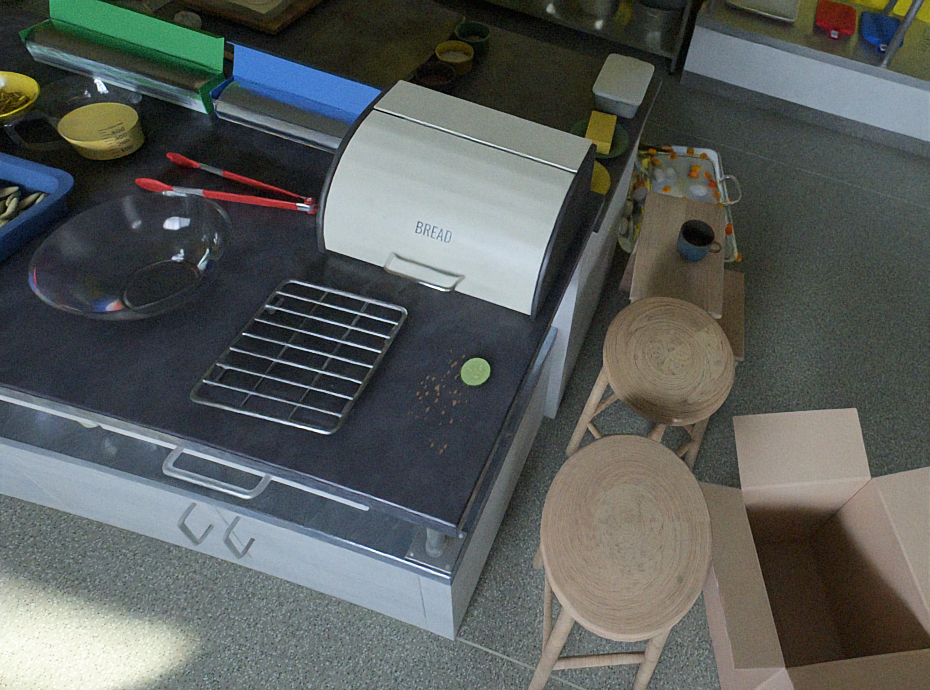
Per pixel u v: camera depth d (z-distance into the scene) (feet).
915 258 8.802
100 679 4.849
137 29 4.161
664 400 4.607
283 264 3.487
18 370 2.969
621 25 10.924
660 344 4.912
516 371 3.261
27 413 4.391
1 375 2.948
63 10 4.206
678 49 10.505
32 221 3.329
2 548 5.270
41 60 4.211
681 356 4.871
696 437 5.697
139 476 4.225
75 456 4.258
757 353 7.349
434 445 2.964
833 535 5.644
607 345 4.833
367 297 3.353
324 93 4.075
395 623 5.215
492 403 3.132
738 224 8.702
